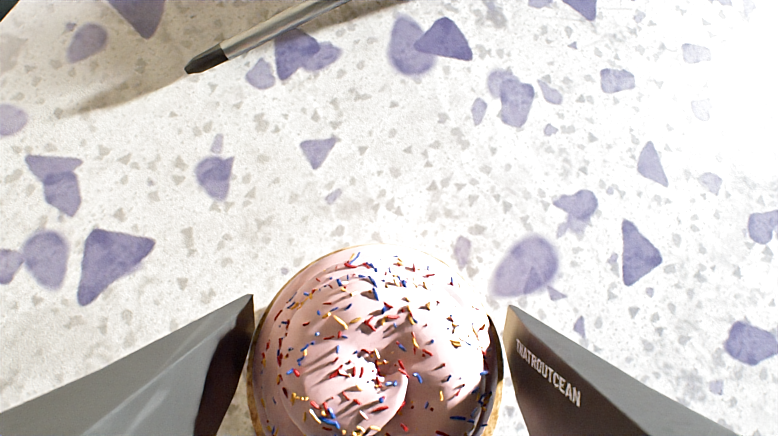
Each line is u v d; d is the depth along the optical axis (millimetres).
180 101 140
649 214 145
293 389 76
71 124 136
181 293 129
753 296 142
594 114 150
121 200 133
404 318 80
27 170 132
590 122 150
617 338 136
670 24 159
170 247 131
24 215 130
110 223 131
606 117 150
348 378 77
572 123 149
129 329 126
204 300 129
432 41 151
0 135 134
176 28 145
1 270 127
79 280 128
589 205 144
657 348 137
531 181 144
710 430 59
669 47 157
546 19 156
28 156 133
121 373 64
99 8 144
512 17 155
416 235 138
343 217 137
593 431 69
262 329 94
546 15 156
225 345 84
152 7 145
